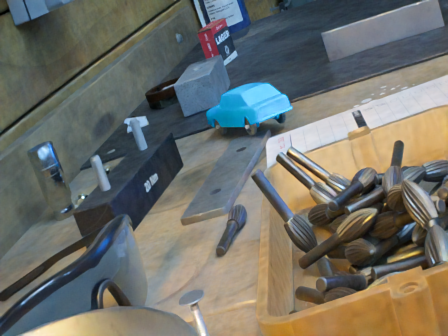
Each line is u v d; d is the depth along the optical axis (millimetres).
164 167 640
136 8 1150
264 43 1076
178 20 1253
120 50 1051
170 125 825
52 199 655
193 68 873
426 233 350
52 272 552
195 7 1449
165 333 336
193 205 557
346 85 724
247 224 502
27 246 631
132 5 1137
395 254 369
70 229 630
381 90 669
